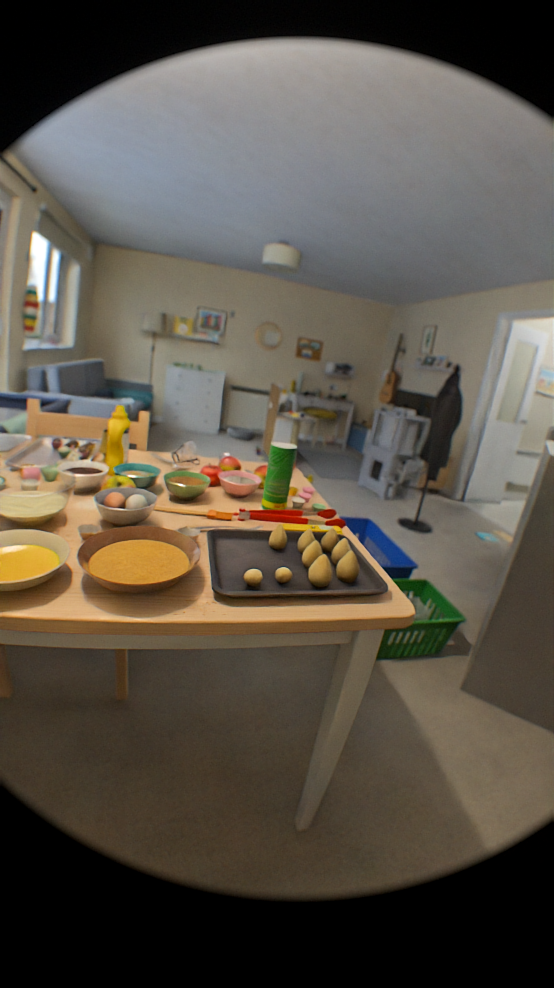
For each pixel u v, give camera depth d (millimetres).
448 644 1720
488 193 1971
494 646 1349
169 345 5247
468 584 2327
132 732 1046
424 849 824
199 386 5117
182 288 5064
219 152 2053
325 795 964
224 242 3956
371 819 907
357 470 4716
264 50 1134
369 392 6222
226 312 5305
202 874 698
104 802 822
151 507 752
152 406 5435
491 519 3710
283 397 4184
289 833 845
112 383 4724
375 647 684
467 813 936
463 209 2247
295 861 773
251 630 556
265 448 4669
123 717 1088
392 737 1188
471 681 1411
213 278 5125
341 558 737
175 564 613
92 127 1792
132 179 2548
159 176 2466
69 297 4151
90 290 4697
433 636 1705
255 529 844
